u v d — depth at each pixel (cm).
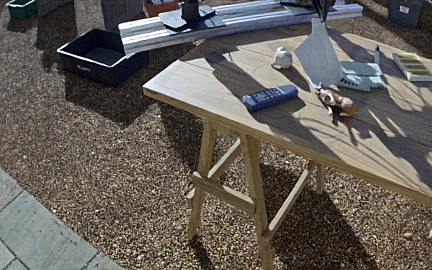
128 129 208.2
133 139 201.1
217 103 94.0
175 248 147.6
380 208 156.4
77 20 343.6
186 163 185.4
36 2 352.0
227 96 96.2
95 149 196.1
